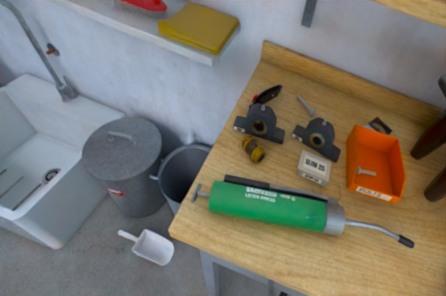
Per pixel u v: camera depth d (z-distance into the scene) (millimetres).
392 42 686
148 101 1181
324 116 716
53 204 1028
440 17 338
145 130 1141
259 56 841
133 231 1257
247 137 559
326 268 457
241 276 1240
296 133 627
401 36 670
